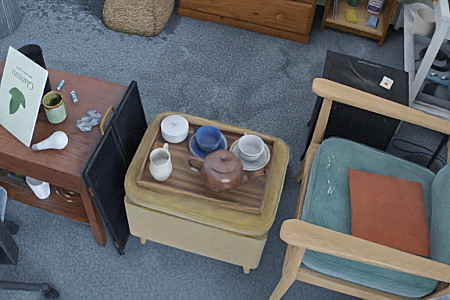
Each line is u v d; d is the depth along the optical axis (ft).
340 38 9.210
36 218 6.377
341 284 5.138
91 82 5.748
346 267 4.911
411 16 8.752
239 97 8.023
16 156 5.010
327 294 6.055
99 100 5.580
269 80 8.322
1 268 5.870
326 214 5.210
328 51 6.603
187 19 9.183
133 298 5.833
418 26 8.078
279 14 8.503
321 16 9.594
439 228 5.112
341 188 5.450
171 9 8.998
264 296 5.989
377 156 5.842
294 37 8.942
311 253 4.944
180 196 5.179
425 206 5.530
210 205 5.163
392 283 4.948
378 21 9.065
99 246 6.222
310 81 8.392
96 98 5.596
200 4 8.875
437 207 5.356
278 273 6.196
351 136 6.680
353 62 6.451
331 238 4.356
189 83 8.133
